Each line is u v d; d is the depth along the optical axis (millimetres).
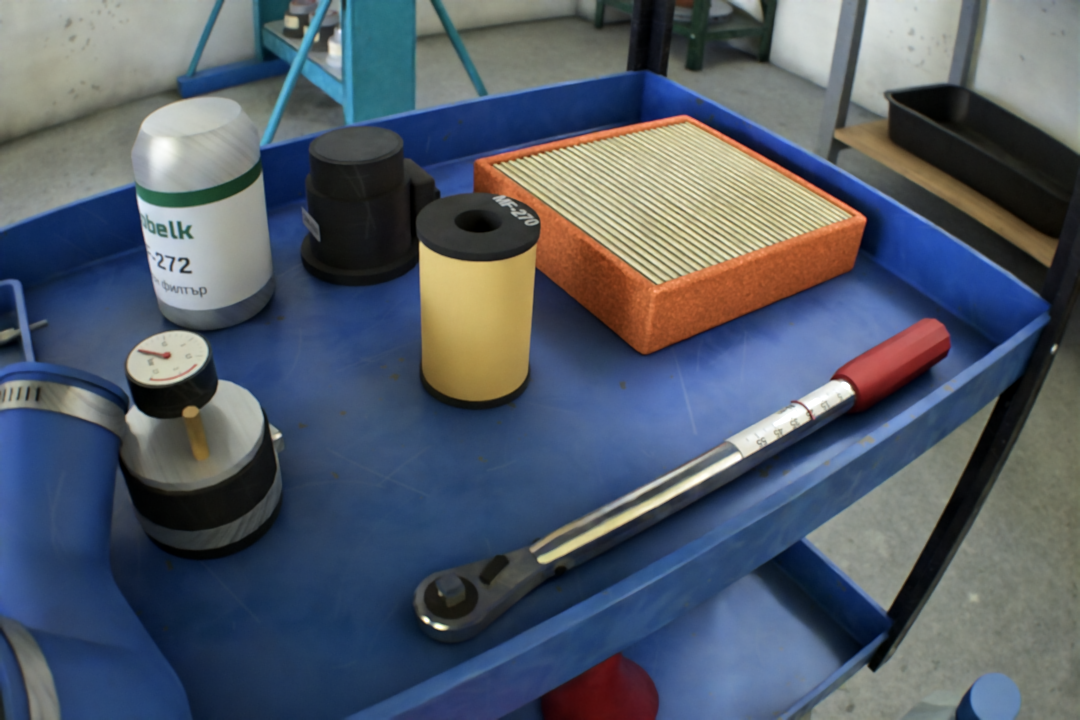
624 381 494
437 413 465
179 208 456
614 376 497
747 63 2463
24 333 453
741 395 489
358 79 1670
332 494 414
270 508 388
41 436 312
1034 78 1736
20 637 210
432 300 438
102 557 321
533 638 298
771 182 618
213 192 457
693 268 514
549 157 626
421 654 346
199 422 347
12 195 1652
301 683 330
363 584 373
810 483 364
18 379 320
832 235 562
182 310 501
